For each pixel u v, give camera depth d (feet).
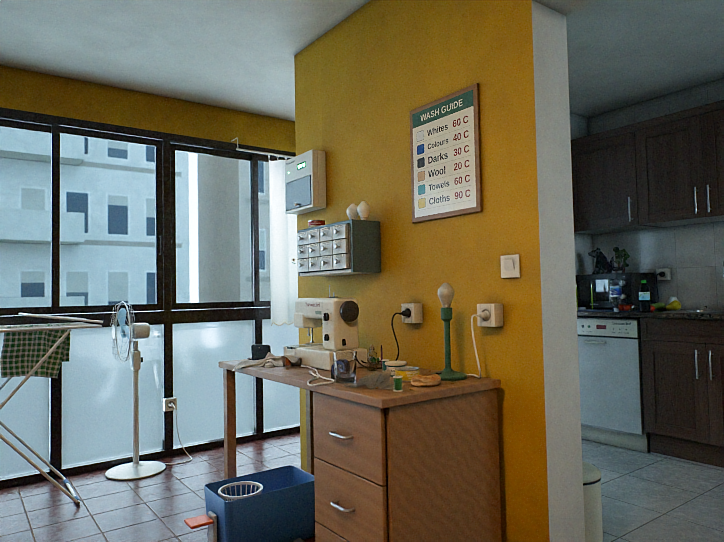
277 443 12.981
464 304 6.894
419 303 7.489
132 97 12.029
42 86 11.013
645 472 10.419
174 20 9.030
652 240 13.245
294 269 13.835
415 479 5.454
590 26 9.527
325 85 9.555
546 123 6.181
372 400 5.328
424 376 5.863
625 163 12.709
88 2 8.428
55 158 11.122
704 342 10.565
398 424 5.358
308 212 9.988
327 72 9.506
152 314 12.035
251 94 12.422
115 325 10.908
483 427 6.067
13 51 10.035
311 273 8.868
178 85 11.807
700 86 12.412
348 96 8.987
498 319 6.344
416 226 7.628
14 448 8.757
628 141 12.629
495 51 6.525
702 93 12.377
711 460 10.643
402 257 7.863
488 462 6.089
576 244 14.074
